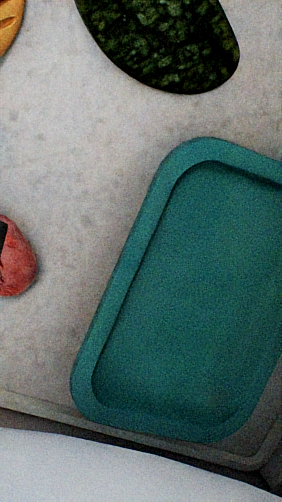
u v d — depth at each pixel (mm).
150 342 429
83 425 433
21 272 367
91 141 383
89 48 367
